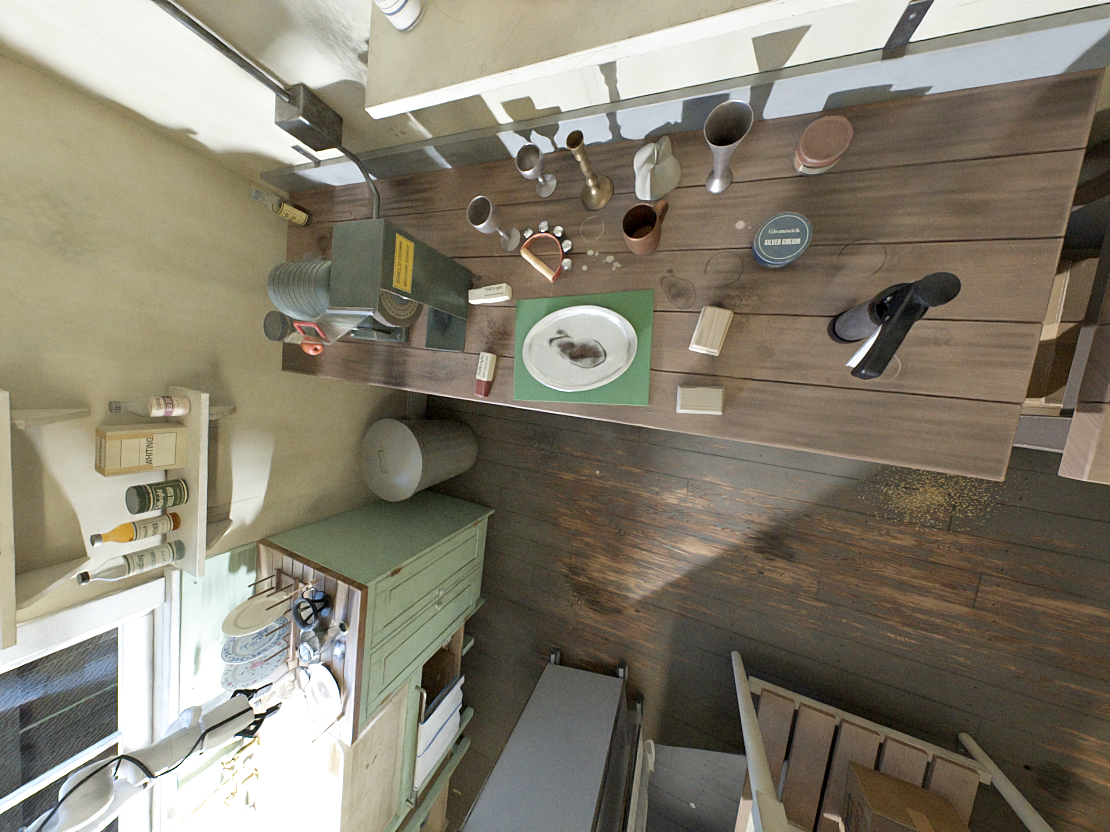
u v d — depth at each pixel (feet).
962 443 1.937
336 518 5.454
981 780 3.722
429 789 6.540
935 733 4.272
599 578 5.858
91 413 3.136
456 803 7.274
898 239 2.005
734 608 5.080
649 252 2.496
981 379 1.898
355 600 3.851
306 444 4.994
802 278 2.189
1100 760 3.756
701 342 2.308
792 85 1.969
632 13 1.189
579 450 5.900
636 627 5.650
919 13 1.600
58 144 2.785
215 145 3.370
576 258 2.751
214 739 2.880
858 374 1.573
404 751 5.082
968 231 1.893
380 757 4.631
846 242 2.097
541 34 1.318
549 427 6.096
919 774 3.868
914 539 4.272
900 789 3.826
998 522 3.982
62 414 2.807
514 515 6.443
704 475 5.161
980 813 4.145
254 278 4.131
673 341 2.498
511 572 6.520
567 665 6.155
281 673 4.301
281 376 4.558
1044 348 2.828
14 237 2.666
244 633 3.699
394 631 4.489
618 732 4.839
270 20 2.024
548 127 2.516
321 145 2.791
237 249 3.942
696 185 2.401
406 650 4.777
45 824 2.289
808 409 2.205
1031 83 1.782
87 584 3.258
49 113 2.729
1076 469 1.855
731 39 1.826
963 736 4.134
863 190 2.056
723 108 1.886
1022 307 1.827
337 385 5.308
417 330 3.401
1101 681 3.730
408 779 5.244
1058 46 1.619
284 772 4.888
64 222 2.863
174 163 3.392
